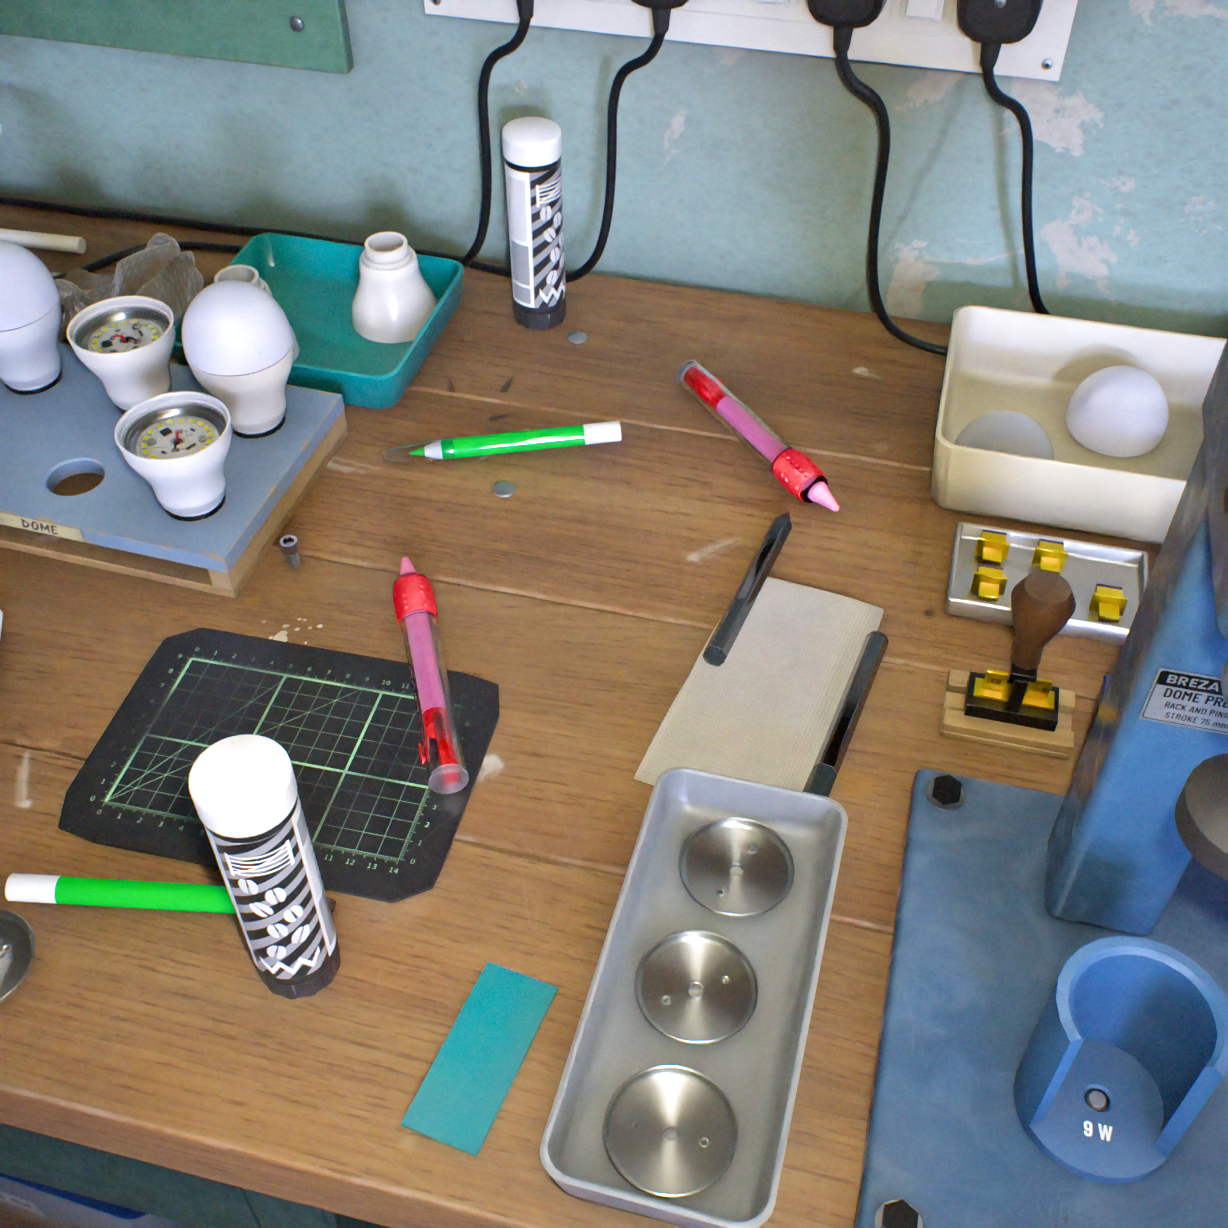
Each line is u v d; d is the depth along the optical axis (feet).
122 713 2.164
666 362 2.835
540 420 2.700
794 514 2.506
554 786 2.075
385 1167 1.672
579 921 1.912
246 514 2.364
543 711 2.179
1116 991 1.627
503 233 3.102
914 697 2.199
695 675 2.221
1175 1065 1.617
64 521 2.351
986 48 2.360
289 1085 1.745
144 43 2.946
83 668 2.243
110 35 2.953
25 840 2.007
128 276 2.864
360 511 2.512
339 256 2.990
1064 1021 1.503
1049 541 2.396
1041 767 2.100
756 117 2.763
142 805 2.040
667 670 2.239
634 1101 1.711
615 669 2.241
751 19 2.487
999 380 2.761
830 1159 1.679
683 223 2.971
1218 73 2.488
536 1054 1.774
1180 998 1.573
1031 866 1.913
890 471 2.591
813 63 2.658
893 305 2.983
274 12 2.821
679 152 2.857
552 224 2.749
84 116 3.162
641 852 1.902
